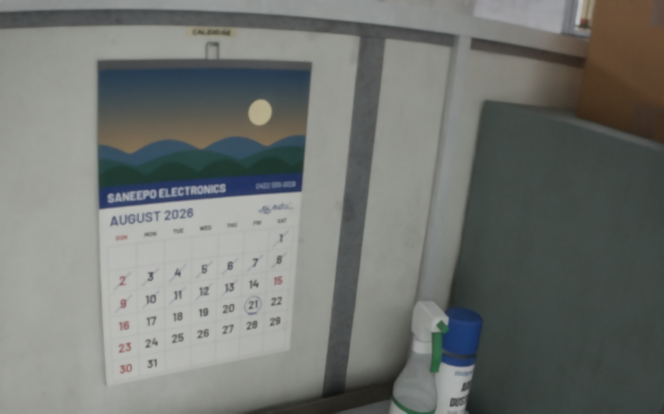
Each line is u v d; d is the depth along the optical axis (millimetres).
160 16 772
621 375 963
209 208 930
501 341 1167
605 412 1001
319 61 914
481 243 1160
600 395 1004
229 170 917
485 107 1077
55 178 811
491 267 1152
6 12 679
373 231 1108
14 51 710
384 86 986
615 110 980
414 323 980
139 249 905
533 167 1023
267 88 886
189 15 789
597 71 986
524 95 1131
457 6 5624
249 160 925
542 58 1106
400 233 1138
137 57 788
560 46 1092
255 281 1024
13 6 667
